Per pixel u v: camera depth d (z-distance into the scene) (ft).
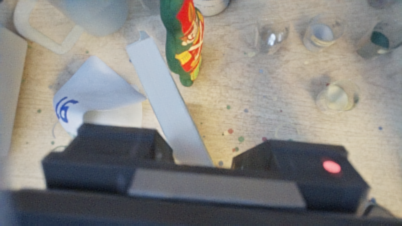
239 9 1.296
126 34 1.299
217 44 1.272
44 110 1.255
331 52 1.243
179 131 0.520
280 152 0.277
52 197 0.179
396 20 1.255
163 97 0.532
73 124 1.013
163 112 0.528
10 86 1.167
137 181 0.201
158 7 1.315
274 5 1.292
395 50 1.232
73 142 0.261
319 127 1.191
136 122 1.192
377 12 1.265
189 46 0.871
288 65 1.241
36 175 1.208
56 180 0.222
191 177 0.210
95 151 0.250
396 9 1.263
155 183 0.201
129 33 1.299
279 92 1.223
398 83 1.208
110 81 1.222
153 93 0.534
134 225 0.169
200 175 0.214
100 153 0.248
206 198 0.191
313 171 0.251
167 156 0.422
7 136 1.166
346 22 1.263
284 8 1.287
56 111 1.119
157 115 0.527
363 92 1.208
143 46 0.551
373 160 1.159
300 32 1.265
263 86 1.230
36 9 1.340
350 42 1.247
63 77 1.277
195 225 0.168
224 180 0.211
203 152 0.512
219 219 0.174
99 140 0.268
